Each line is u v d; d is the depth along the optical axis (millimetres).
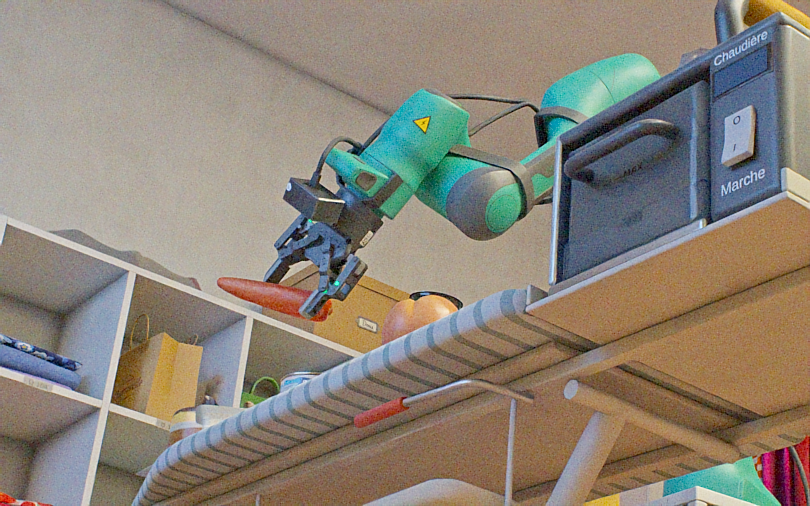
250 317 3454
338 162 1778
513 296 1115
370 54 4254
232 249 3992
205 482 1570
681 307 1051
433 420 1282
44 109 3753
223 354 3484
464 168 1832
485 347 1169
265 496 1570
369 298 3764
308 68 4350
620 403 1168
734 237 949
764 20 992
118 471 3516
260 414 1386
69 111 3800
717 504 1504
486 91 4373
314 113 4348
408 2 4010
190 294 3369
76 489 3078
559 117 1918
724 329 1078
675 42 4063
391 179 1795
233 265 3977
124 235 3785
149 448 3346
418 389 1266
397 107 4499
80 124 3808
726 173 969
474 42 4152
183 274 3863
